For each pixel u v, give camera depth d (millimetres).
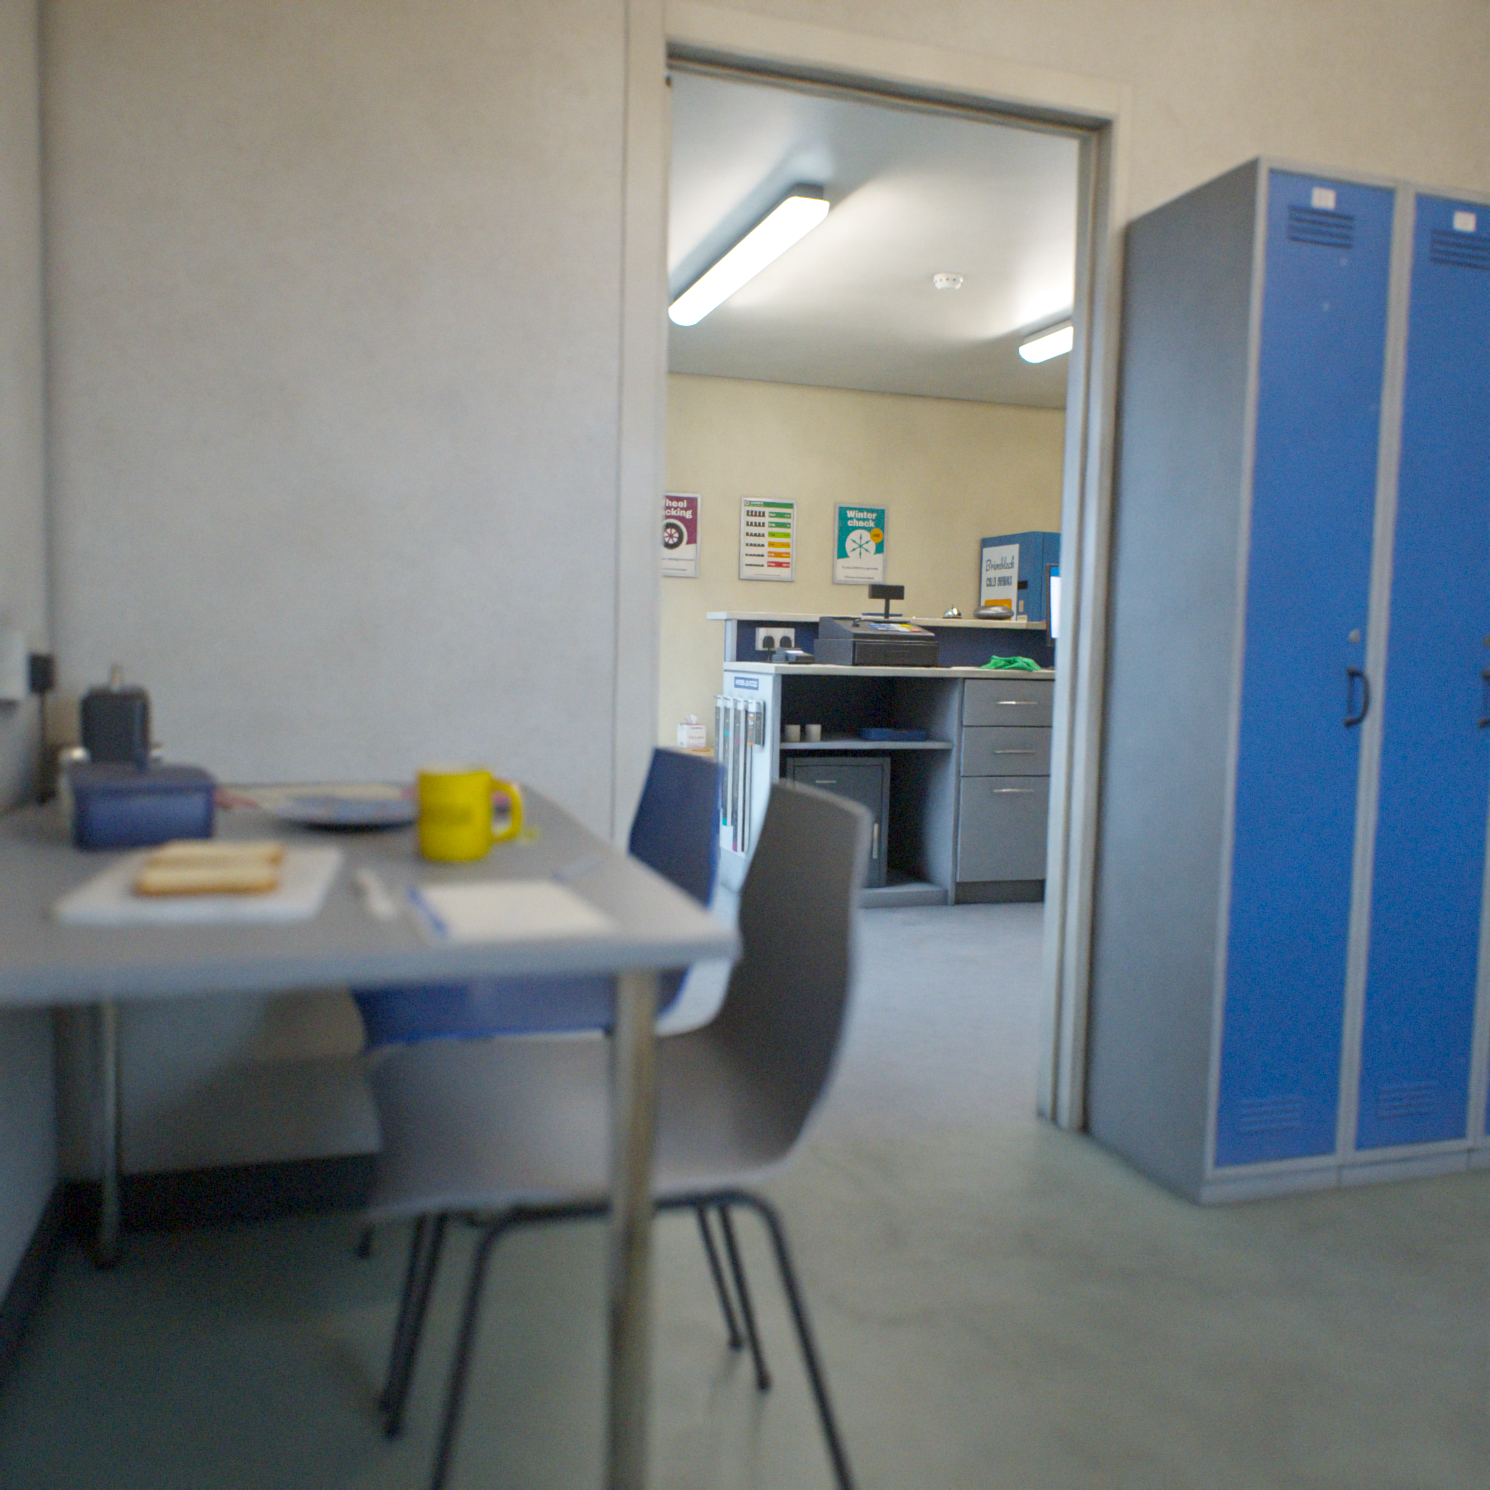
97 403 2013
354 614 2157
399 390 2150
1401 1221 2280
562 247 2214
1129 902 2518
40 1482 1488
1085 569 2615
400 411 2153
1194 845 2332
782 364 6693
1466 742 2414
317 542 2129
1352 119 2693
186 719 2089
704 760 1940
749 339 6166
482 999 1892
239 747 2117
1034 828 5059
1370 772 2349
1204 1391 1735
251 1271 1993
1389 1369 1801
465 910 1127
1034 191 4089
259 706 2122
